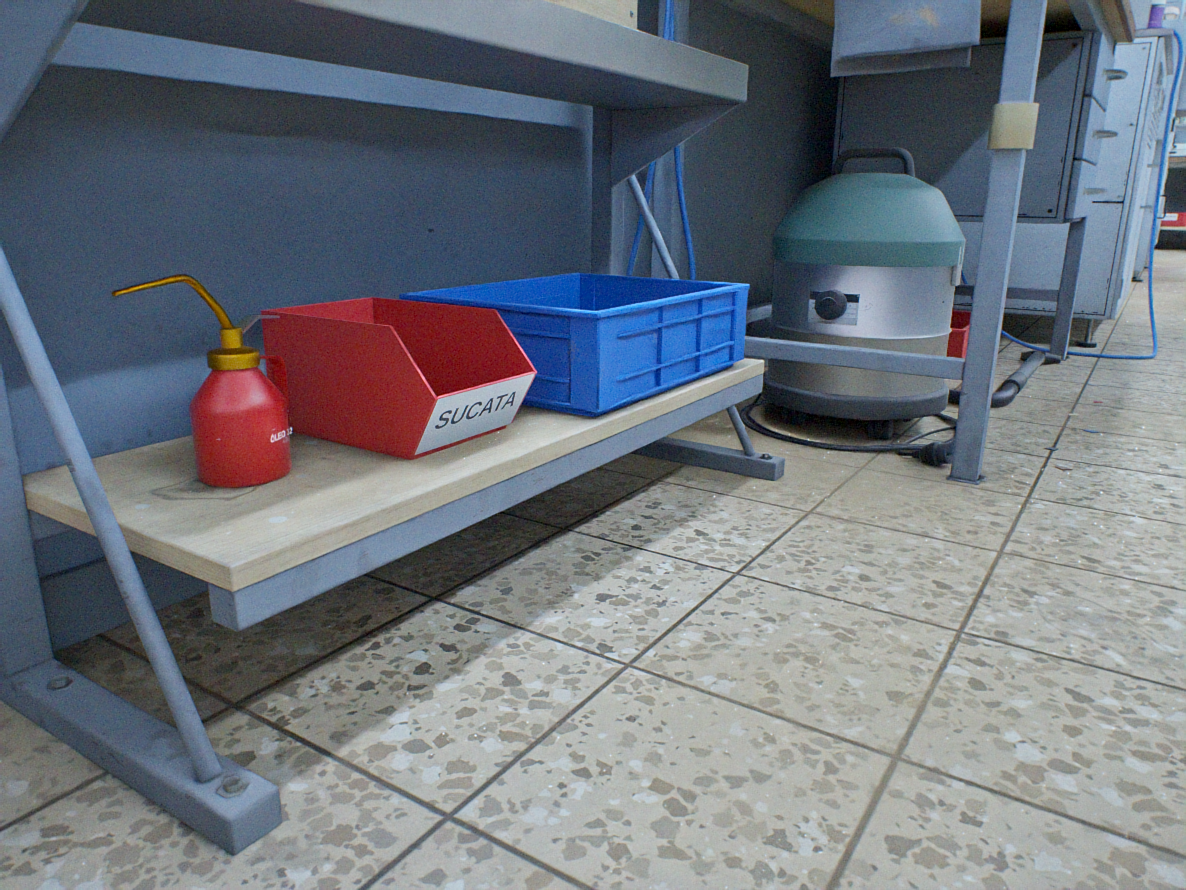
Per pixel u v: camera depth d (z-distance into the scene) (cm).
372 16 66.2
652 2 155.2
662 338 104.4
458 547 108.7
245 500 69.5
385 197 110.1
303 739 70.2
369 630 87.9
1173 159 750.0
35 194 76.4
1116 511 123.7
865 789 65.0
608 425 95.5
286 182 97.6
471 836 59.8
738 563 104.8
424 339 95.5
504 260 131.9
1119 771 67.3
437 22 71.7
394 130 109.6
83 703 69.6
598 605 93.7
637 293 132.8
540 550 108.1
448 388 95.2
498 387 83.8
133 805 62.5
